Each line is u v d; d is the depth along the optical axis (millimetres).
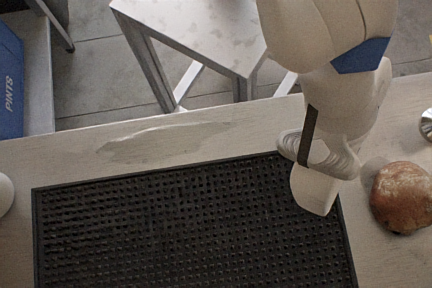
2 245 734
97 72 1802
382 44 385
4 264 726
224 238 706
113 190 730
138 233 717
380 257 687
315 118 472
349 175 478
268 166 729
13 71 1450
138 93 1767
